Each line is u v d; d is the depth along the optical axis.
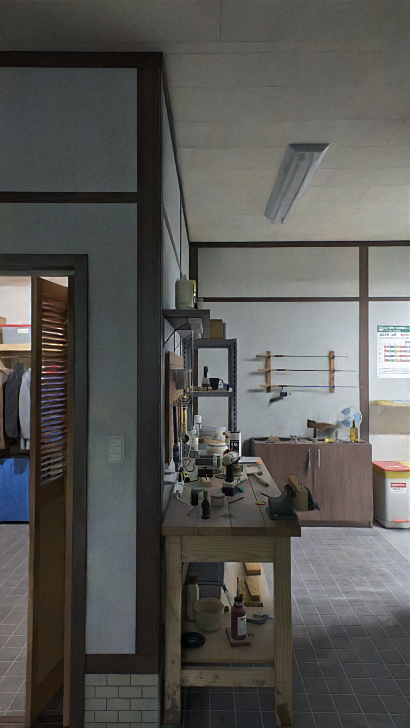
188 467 3.206
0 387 4.453
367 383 4.888
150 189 2.005
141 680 1.974
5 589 3.252
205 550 2.053
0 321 4.764
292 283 4.919
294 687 2.259
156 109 2.010
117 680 1.976
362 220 4.242
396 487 4.454
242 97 2.334
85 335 1.989
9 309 4.946
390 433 4.882
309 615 2.902
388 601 3.086
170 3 1.751
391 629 2.761
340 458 4.465
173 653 2.028
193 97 2.334
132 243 2.007
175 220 2.950
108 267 2.007
